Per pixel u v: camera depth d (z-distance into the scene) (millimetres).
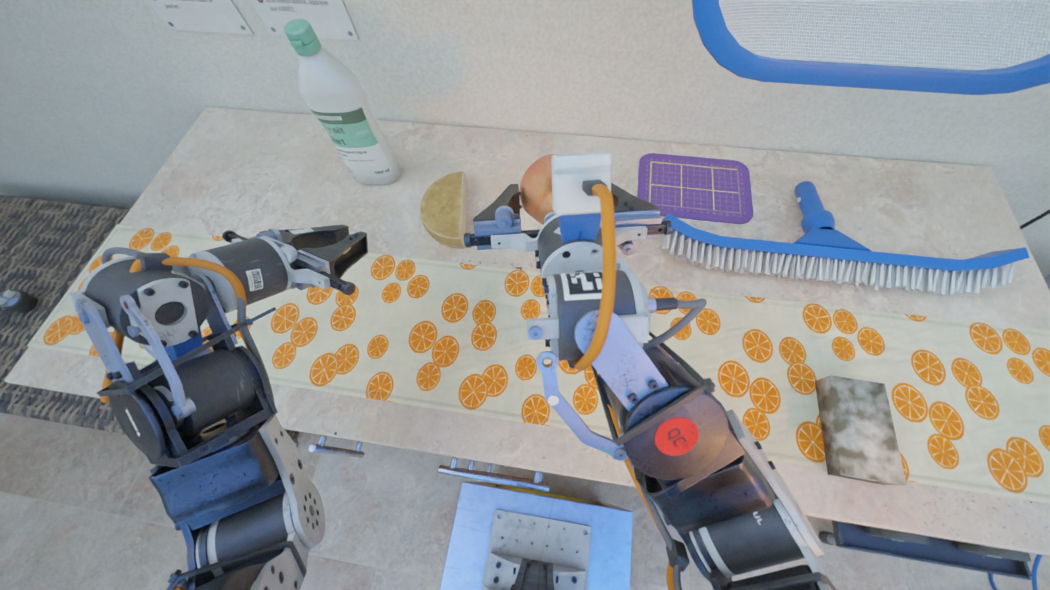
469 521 791
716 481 246
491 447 468
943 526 415
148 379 268
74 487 1294
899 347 500
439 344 527
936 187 608
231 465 299
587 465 455
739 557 275
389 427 483
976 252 556
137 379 274
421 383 505
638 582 1120
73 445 1354
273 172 679
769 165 641
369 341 533
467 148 685
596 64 574
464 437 474
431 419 485
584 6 508
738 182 625
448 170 665
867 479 418
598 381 276
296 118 737
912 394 474
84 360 539
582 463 456
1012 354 490
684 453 232
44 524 1249
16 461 1338
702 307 252
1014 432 451
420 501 1234
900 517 420
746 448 254
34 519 1256
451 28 559
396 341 532
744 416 471
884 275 515
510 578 734
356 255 442
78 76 750
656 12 501
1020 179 640
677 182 630
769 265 530
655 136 673
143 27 633
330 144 703
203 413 294
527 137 691
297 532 321
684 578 1120
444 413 488
